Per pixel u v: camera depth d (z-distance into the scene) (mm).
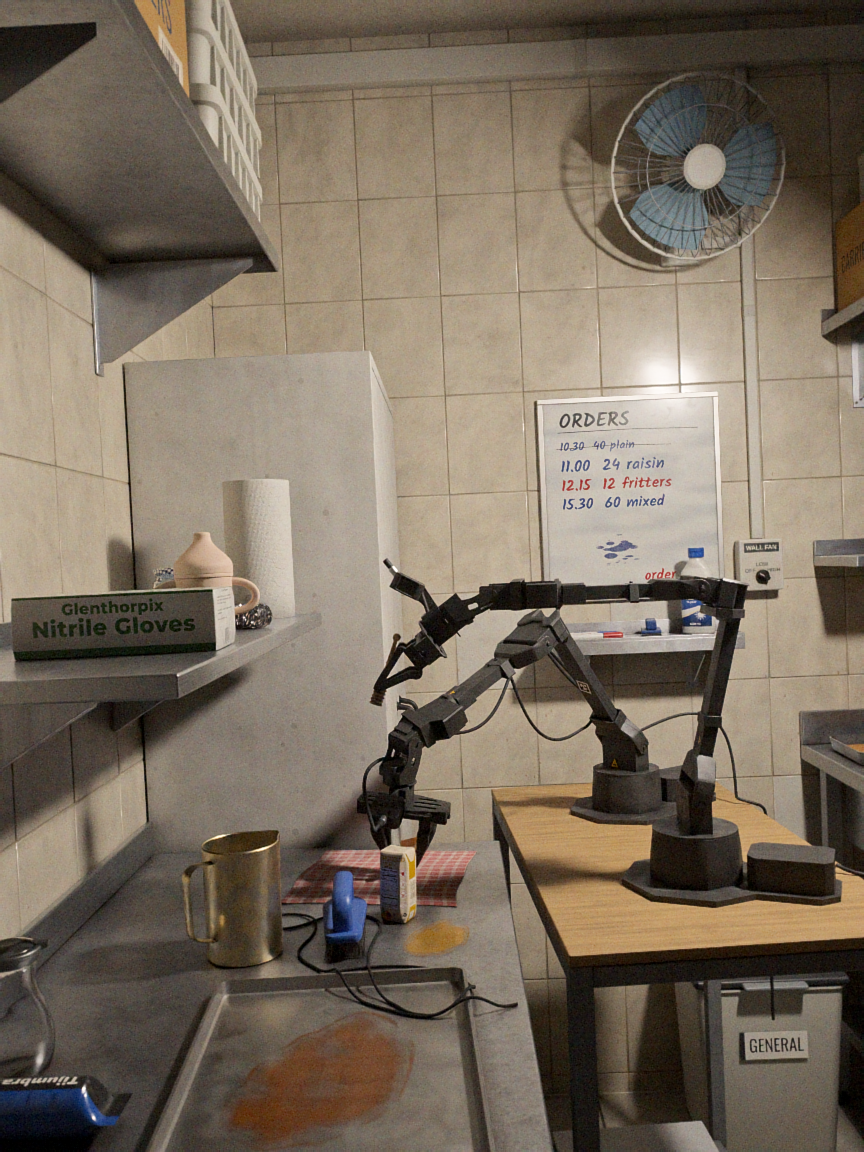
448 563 2543
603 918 1324
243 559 1616
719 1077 2103
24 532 1356
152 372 1797
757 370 2515
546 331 2521
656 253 2511
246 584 1235
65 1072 1026
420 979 1197
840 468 2520
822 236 2502
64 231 1550
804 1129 2217
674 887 1405
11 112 1170
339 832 1816
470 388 2529
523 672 2547
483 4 2385
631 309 2516
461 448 2533
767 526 2526
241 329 2535
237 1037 1081
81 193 1429
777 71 2492
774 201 2325
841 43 2445
